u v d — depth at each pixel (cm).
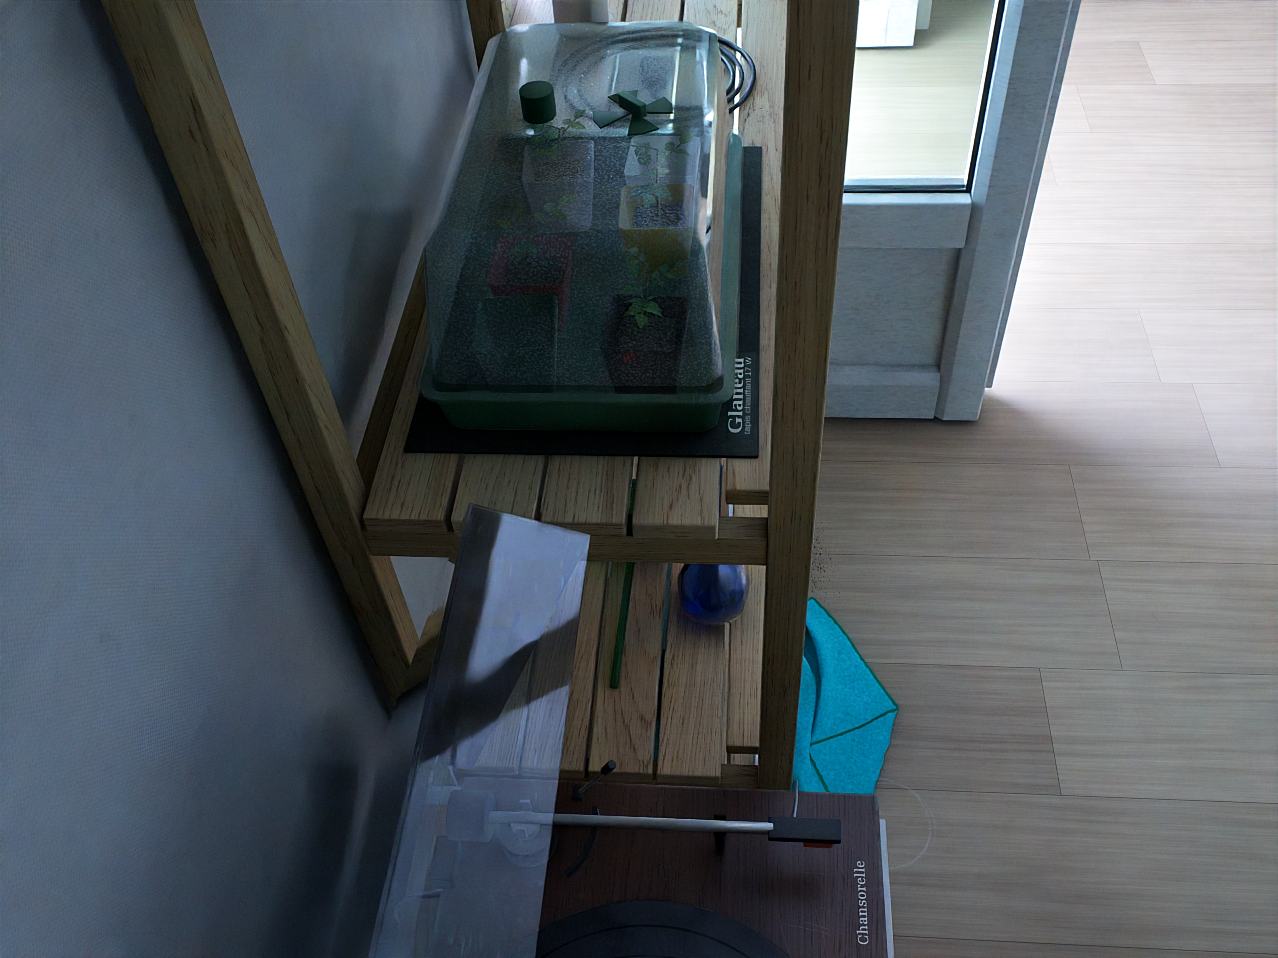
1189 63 262.4
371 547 81.6
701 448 80.7
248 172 61.1
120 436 56.9
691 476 79.5
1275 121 245.4
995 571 173.0
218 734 68.2
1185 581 169.7
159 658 61.1
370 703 96.0
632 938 84.5
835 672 162.8
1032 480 184.2
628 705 108.1
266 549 74.6
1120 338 204.3
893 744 155.4
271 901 76.3
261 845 74.5
